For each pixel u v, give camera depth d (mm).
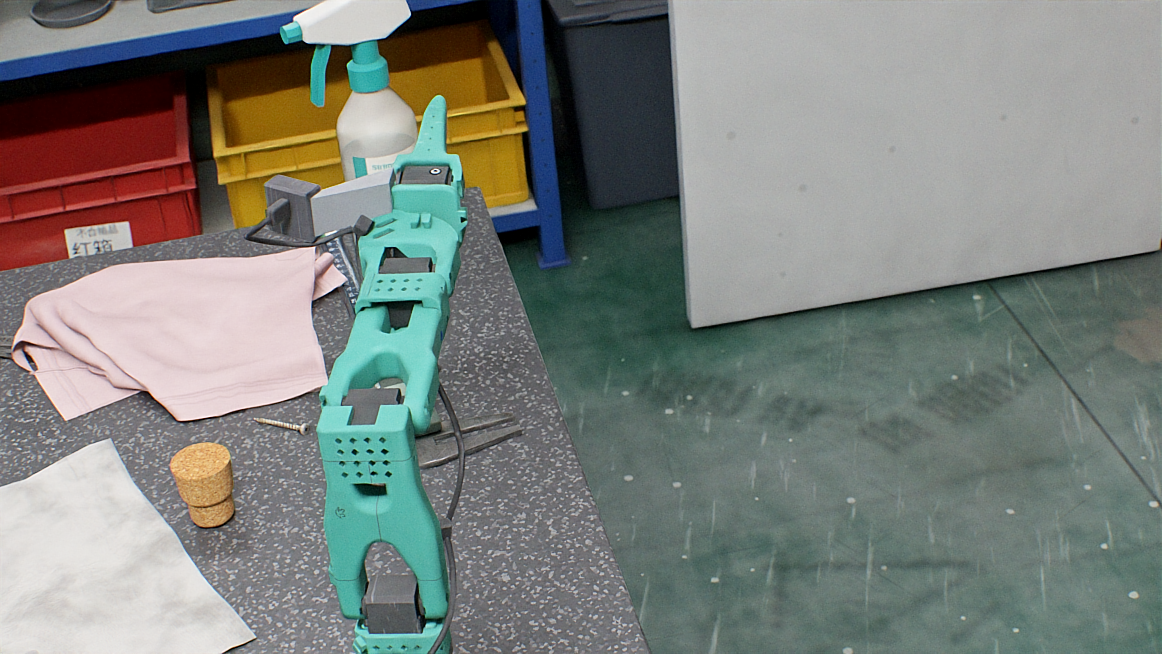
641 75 3324
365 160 1622
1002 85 2953
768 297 3086
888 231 3060
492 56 3333
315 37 1557
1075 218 3115
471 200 1760
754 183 2966
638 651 1215
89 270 1706
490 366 1516
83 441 1470
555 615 1251
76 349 1552
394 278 1120
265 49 3443
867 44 2871
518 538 1325
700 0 2782
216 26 2951
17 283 1697
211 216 3326
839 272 3085
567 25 3230
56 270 1712
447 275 1133
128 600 1294
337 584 1055
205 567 1323
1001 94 2962
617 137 3389
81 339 1558
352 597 1059
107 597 1296
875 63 2891
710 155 2925
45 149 3399
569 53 3276
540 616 1252
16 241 3102
